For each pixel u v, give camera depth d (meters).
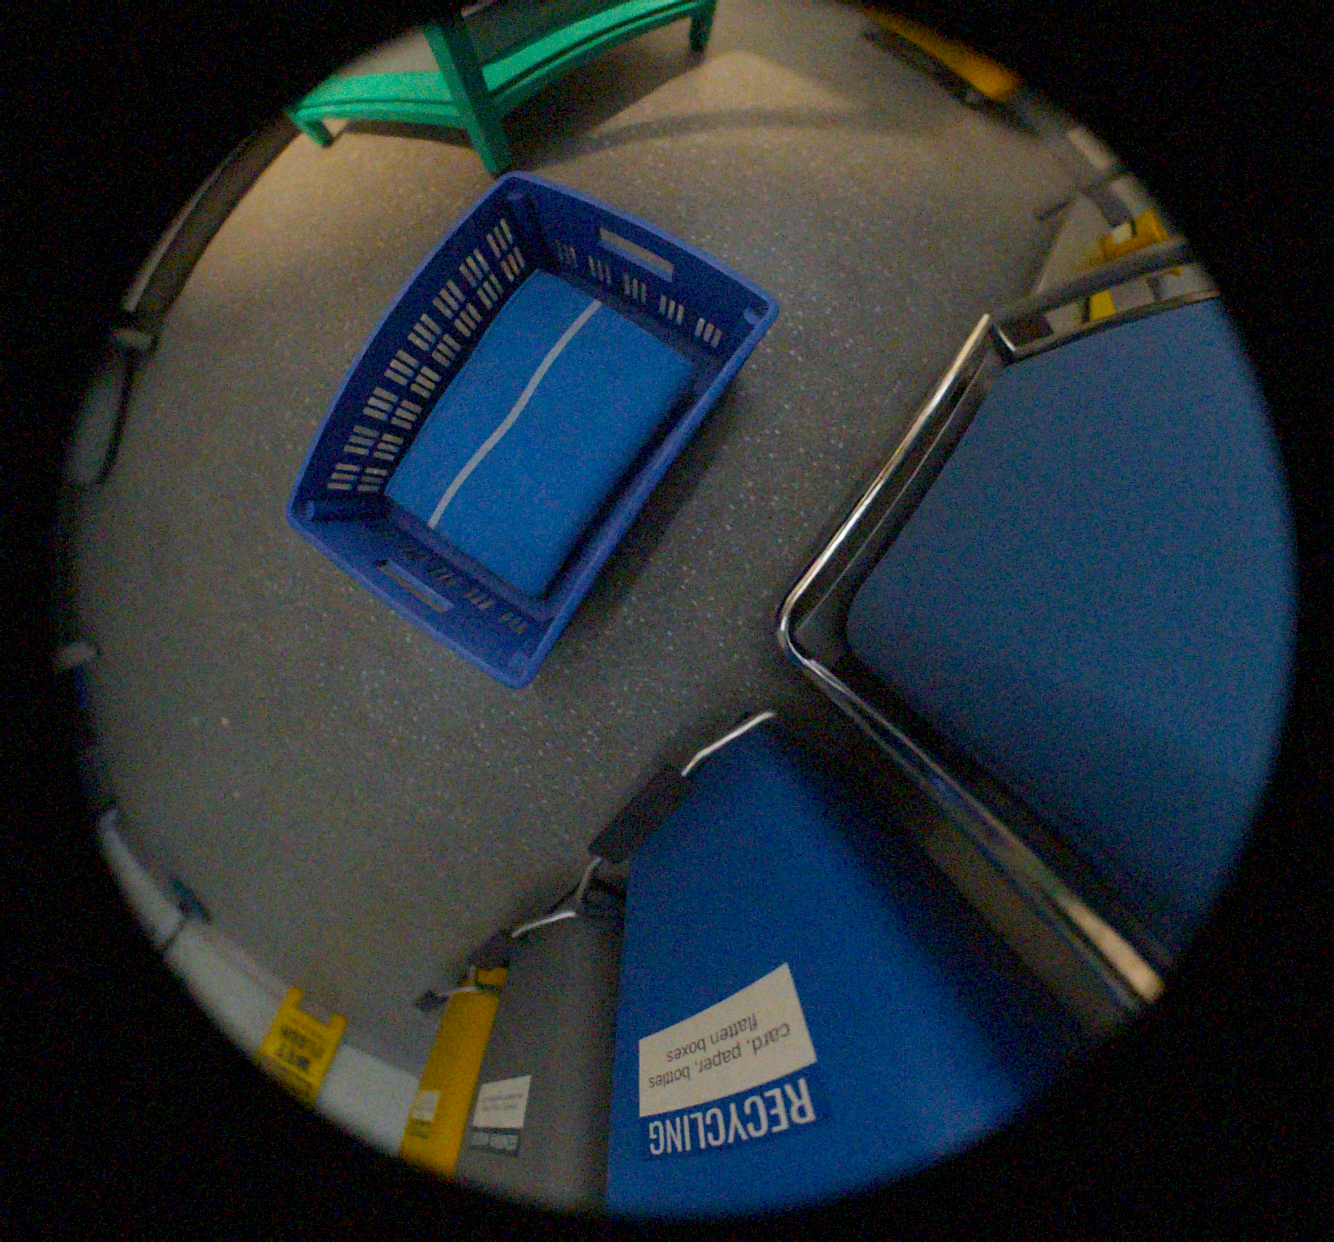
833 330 0.436
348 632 0.459
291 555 0.429
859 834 0.304
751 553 0.485
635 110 0.332
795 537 0.486
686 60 0.297
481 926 0.586
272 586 0.433
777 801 0.339
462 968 0.620
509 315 0.339
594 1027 0.301
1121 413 0.146
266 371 0.364
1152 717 0.080
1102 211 0.357
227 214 0.236
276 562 0.427
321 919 0.577
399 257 0.360
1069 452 0.186
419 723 0.494
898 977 0.141
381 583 0.300
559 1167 0.107
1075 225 0.265
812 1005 0.155
